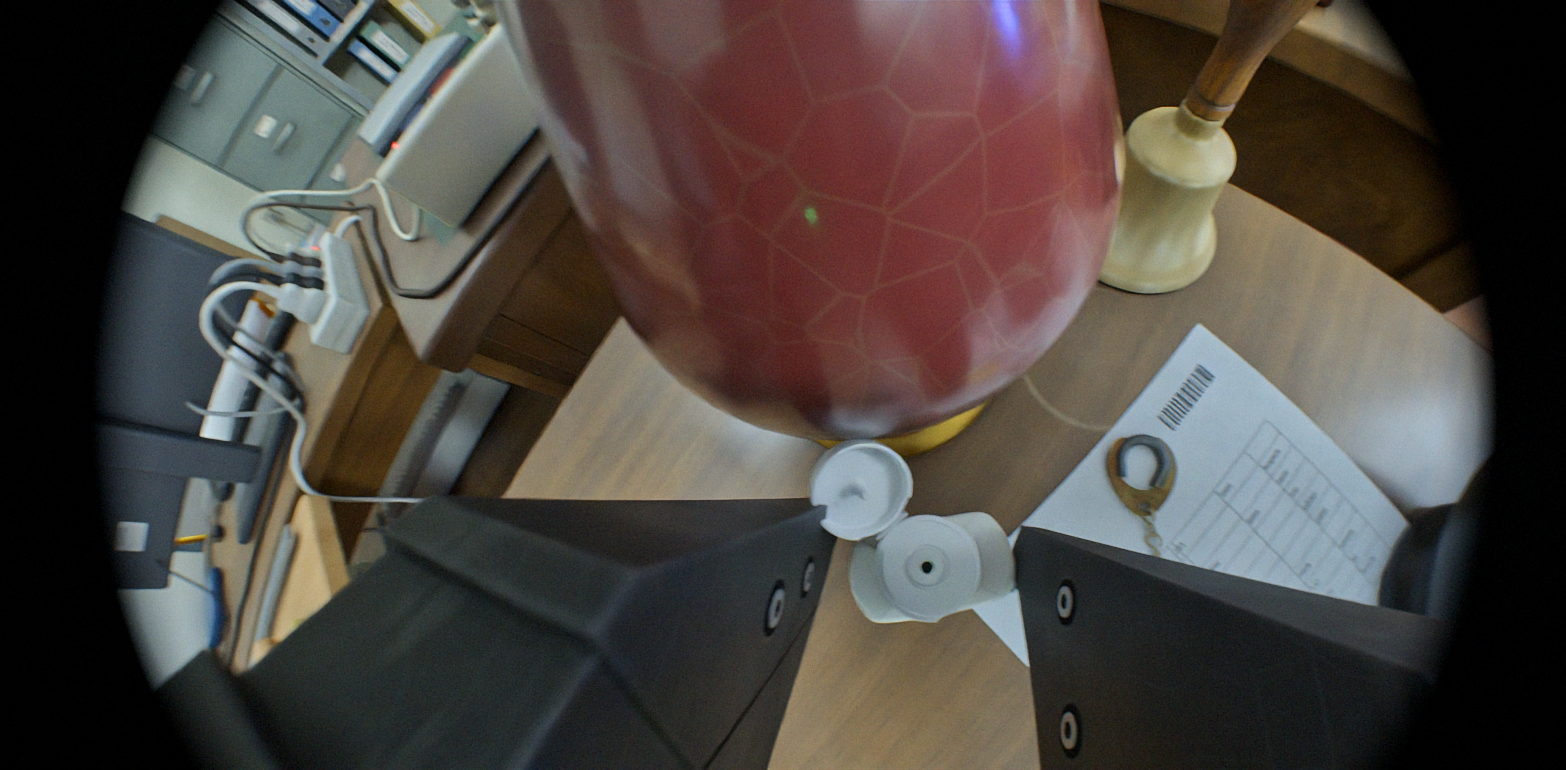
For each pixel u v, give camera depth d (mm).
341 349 320
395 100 288
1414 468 101
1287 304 136
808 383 65
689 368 75
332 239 388
